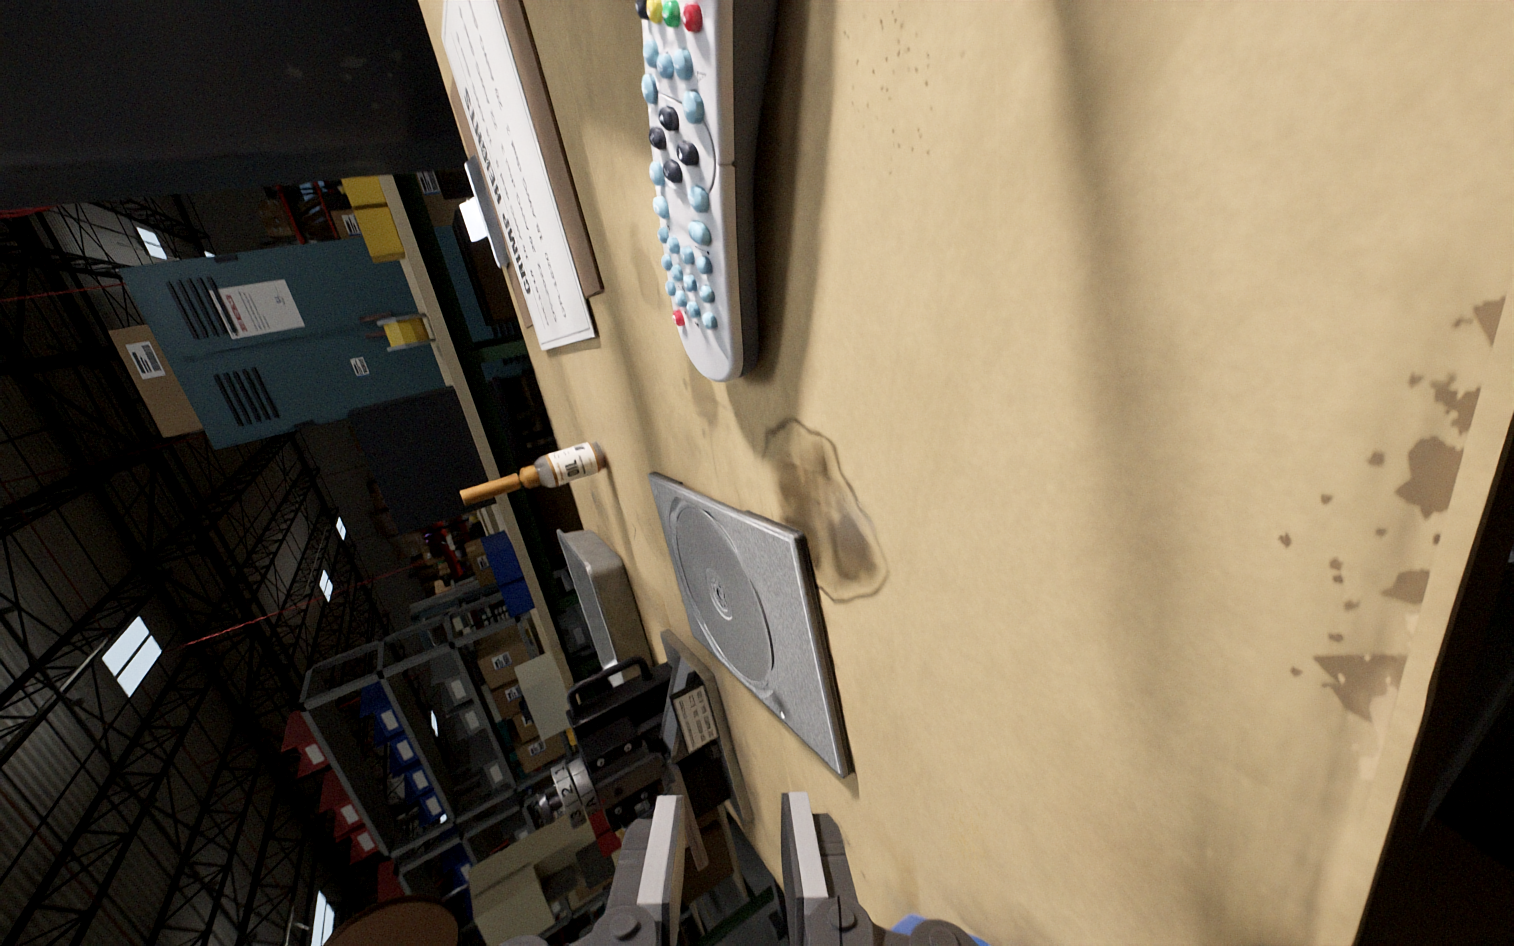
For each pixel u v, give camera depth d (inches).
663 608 21.51
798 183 7.39
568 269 16.91
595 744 19.17
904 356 6.81
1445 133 3.01
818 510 9.60
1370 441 3.63
